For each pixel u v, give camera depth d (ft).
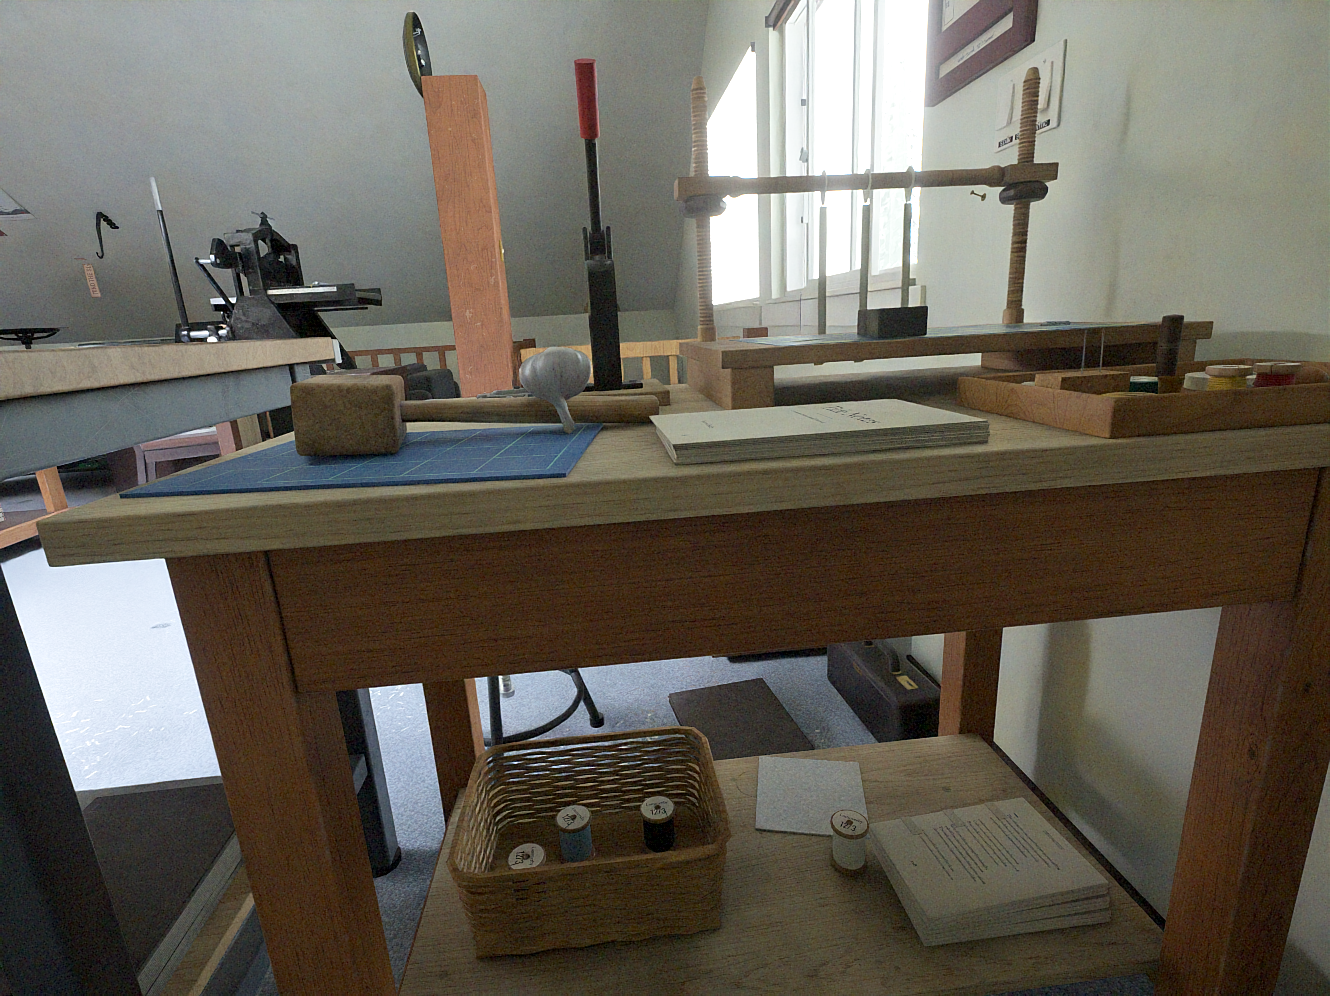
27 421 1.626
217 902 2.566
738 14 9.248
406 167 13.704
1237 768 1.983
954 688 3.646
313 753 1.644
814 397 2.517
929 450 1.473
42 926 1.570
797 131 8.059
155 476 12.507
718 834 2.623
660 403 2.517
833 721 4.920
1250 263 2.340
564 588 1.579
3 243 14.552
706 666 5.803
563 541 1.549
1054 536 1.665
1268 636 1.858
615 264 17.205
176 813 2.859
